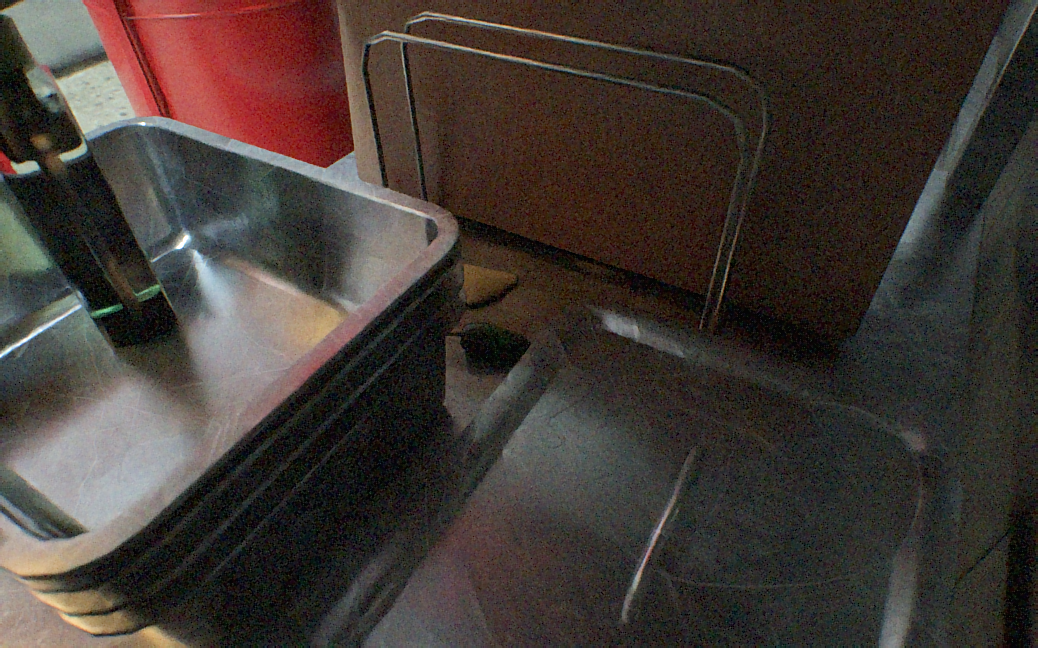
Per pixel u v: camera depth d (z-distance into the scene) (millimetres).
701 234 502
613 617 312
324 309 467
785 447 380
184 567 255
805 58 403
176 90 772
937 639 293
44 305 466
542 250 599
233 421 265
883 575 322
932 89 377
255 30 739
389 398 376
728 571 326
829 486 360
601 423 398
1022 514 383
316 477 339
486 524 351
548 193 559
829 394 402
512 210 590
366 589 319
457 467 371
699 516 350
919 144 394
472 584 326
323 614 311
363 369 327
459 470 369
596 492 363
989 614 375
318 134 852
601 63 475
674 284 538
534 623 311
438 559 337
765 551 333
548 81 505
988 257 711
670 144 478
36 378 425
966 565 436
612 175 517
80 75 1566
